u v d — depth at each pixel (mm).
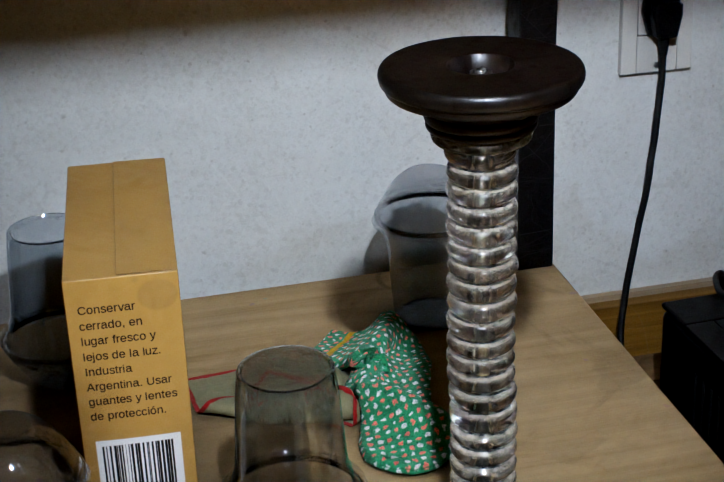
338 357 1200
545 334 1264
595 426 1126
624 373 1199
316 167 1366
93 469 966
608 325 1498
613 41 1389
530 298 1328
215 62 1303
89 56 1274
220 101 1318
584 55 1387
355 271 1418
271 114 1335
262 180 1358
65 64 1272
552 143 1339
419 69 848
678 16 1359
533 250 1378
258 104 1328
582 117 1412
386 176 1386
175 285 924
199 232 1363
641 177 1453
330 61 1329
